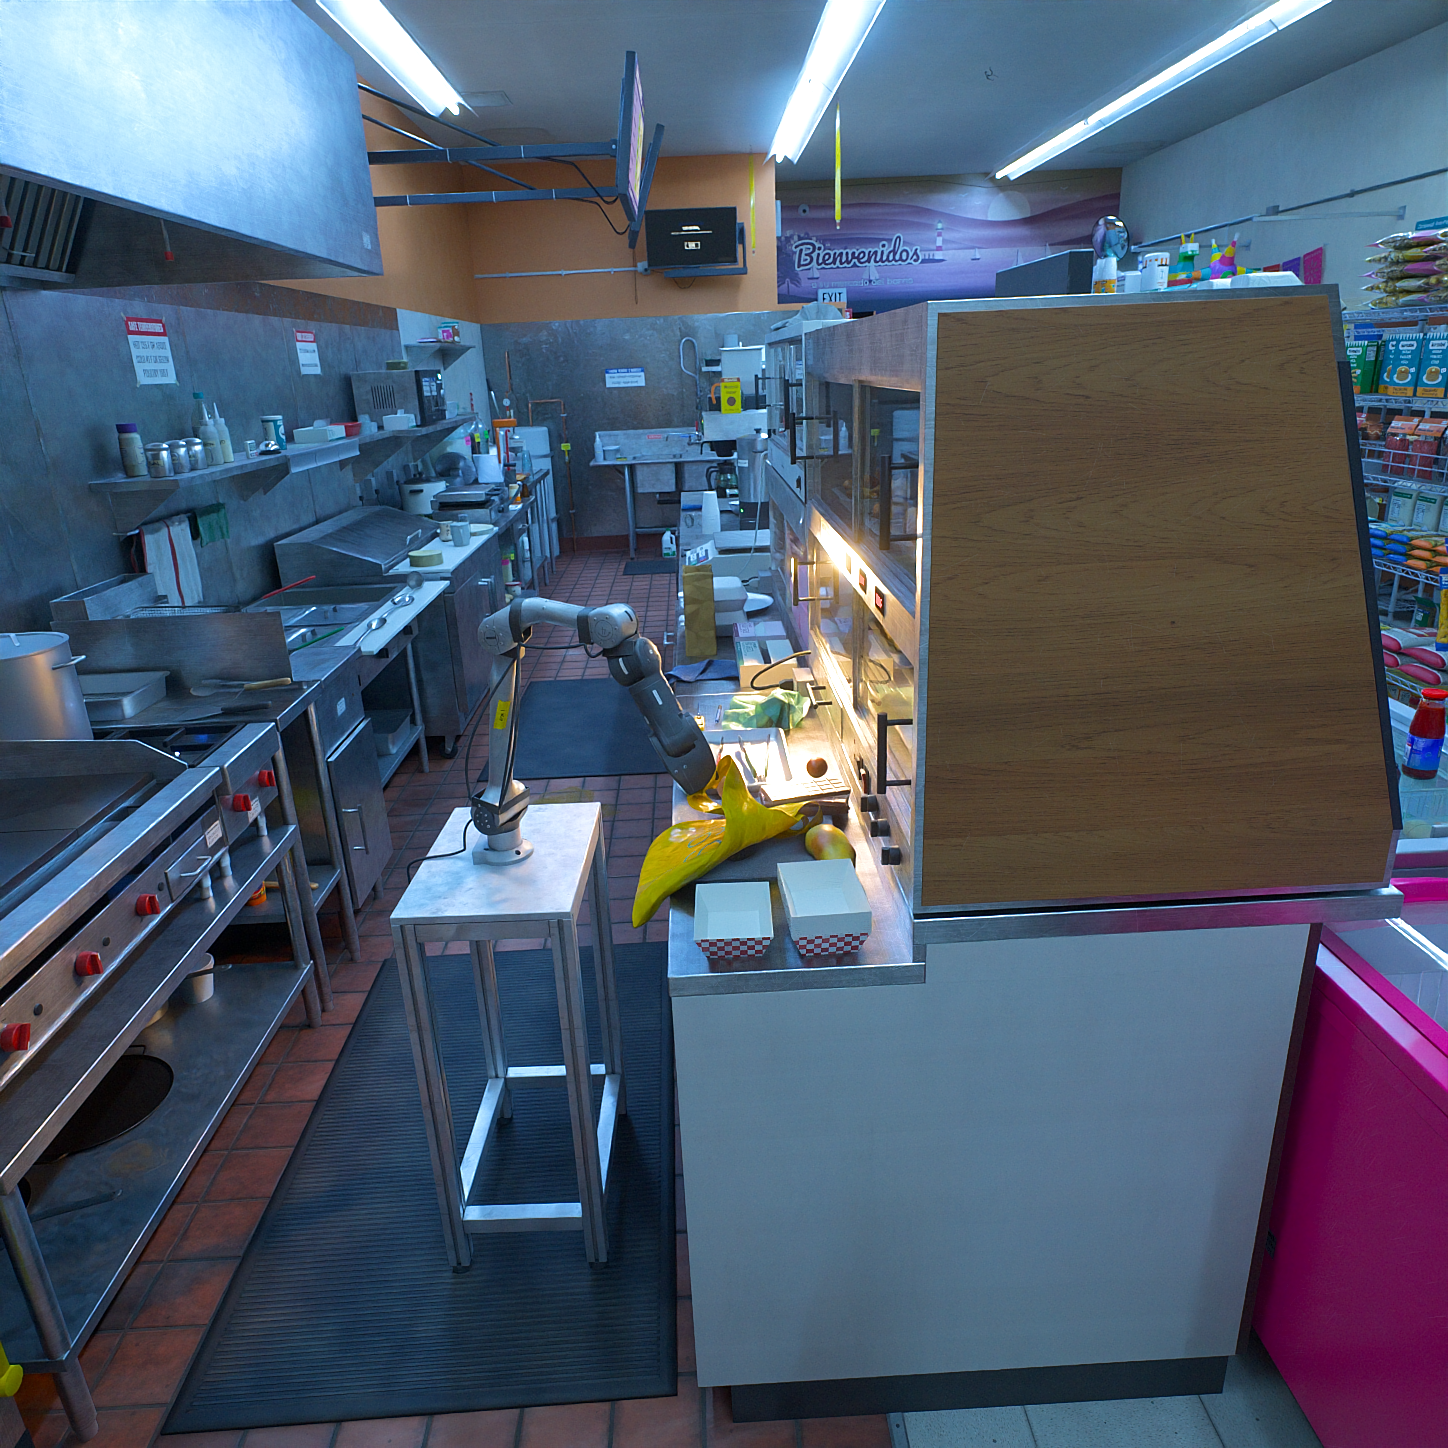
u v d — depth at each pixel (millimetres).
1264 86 7428
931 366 1188
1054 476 1233
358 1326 1953
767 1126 1543
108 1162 2128
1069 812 1385
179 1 1819
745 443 5230
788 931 1550
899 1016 1484
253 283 4458
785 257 10735
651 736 1765
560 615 1746
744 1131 1545
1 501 2757
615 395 9628
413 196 5938
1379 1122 1399
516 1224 2014
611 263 9245
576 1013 1845
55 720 2370
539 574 9097
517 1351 1889
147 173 1679
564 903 1800
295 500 4803
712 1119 1535
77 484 3103
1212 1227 1637
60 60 1455
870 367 1545
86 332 3189
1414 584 6572
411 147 7257
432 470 7394
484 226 9112
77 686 2447
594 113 7332
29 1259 1635
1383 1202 1399
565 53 5906
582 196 5965
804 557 3211
